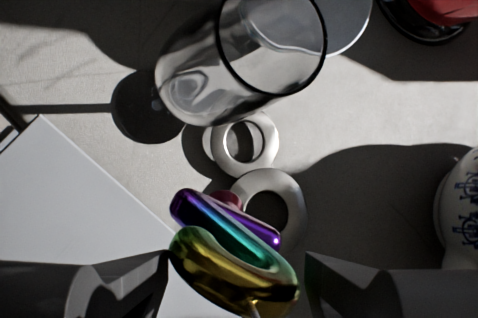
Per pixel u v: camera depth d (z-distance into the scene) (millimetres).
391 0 511
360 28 439
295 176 475
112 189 379
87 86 412
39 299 96
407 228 519
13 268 100
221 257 157
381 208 508
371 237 502
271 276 162
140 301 141
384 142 514
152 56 433
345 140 498
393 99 521
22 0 398
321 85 491
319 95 490
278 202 468
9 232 352
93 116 412
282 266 176
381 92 516
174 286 392
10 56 392
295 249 471
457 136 549
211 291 154
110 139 416
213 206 201
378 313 107
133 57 427
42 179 362
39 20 401
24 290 96
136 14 430
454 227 471
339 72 499
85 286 103
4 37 391
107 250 375
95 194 374
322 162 487
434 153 537
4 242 350
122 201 381
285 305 161
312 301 160
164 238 391
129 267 137
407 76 529
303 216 463
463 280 100
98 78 415
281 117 474
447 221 481
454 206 471
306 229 477
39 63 399
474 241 454
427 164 532
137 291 138
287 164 473
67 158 368
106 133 415
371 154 508
